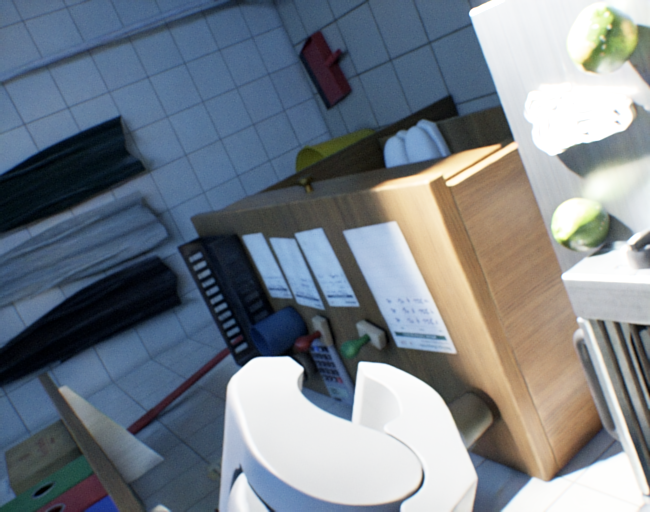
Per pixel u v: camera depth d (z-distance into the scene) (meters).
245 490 0.183
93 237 2.144
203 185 2.389
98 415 1.413
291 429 0.196
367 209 0.929
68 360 2.165
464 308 0.854
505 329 0.856
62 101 2.153
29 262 2.051
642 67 0.529
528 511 0.861
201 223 1.556
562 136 0.610
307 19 2.403
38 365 2.070
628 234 0.617
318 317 1.229
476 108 1.939
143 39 2.281
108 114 2.224
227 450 0.215
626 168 0.585
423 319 0.947
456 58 1.908
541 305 0.887
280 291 1.349
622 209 0.609
